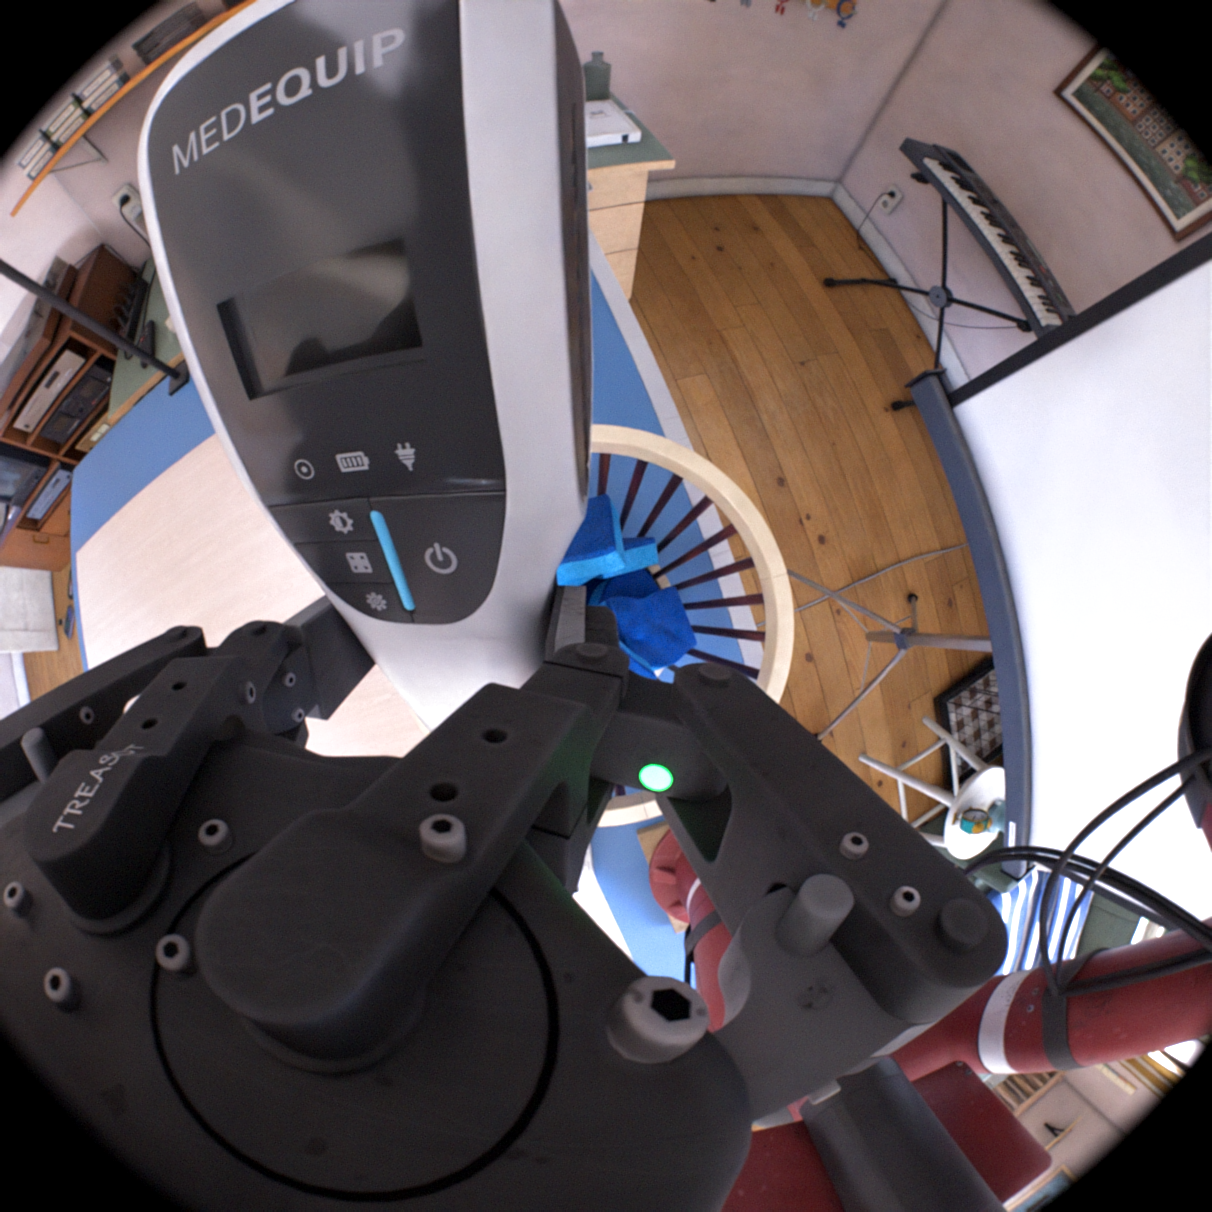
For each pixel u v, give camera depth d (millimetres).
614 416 574
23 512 717
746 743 51
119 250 523
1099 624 403
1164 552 260
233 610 544
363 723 548
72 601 1296
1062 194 461
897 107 775
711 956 340
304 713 76
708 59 709
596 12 491
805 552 1424
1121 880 106
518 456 58
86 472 534
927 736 1425
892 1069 144
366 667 103
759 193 1473
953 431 594
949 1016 202
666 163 697
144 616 535
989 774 951
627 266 1179
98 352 571
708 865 54
